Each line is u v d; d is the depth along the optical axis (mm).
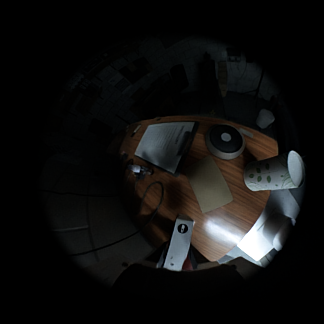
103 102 727
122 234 170
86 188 223
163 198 208
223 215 113
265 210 75
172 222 173
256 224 80
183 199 176
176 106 1566
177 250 58
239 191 108
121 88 806
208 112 1071
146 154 292
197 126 196
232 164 129
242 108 657
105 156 850
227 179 130
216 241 95
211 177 149
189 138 194
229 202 115
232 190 118
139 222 241
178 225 84
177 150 207
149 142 302
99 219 157
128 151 423
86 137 803
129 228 219
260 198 70
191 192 170
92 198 213
